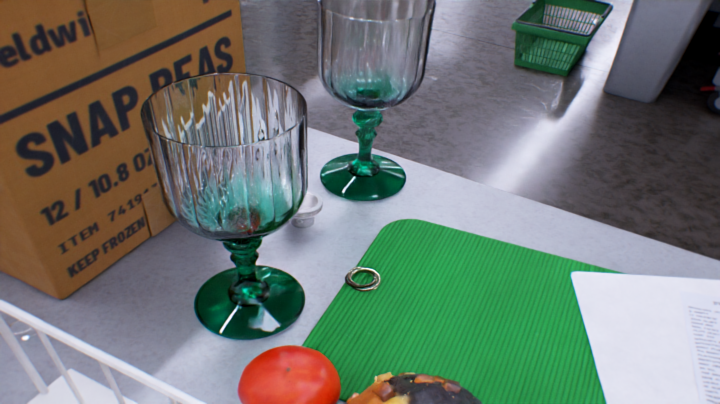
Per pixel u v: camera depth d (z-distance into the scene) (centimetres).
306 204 52.5
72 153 41.0
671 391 42.1
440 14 321.2
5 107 35.5
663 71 245.7
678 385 42.5
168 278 48.8
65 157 40.7
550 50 267.3
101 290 47.6
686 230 196.5
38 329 31.5
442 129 236.3
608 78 259.4
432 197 58.0
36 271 44.8
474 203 57.6
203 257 50.8
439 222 55.3
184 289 48.0
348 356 43.4
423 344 44.4
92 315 45.7
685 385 42.5
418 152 223.9
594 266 51.3
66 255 44.7
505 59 284.2
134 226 49.7
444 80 266.4
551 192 208.8
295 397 36.1
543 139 233.8
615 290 49.2
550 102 255.5
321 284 49.0
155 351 43.5
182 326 45.2
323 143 64.2
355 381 41.8
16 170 38.0
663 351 44.7
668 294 49.1
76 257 45.7
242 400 37.3
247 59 274.1
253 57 275.8
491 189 59.3
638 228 196.3
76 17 36.9
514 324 46.2
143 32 41.6
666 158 227.3
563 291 49.0
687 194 211.0
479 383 42.1
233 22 49.2
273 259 50.9
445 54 285.7
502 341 44.9
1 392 40.5
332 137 65.1
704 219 201.0
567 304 47.9
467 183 59.9
